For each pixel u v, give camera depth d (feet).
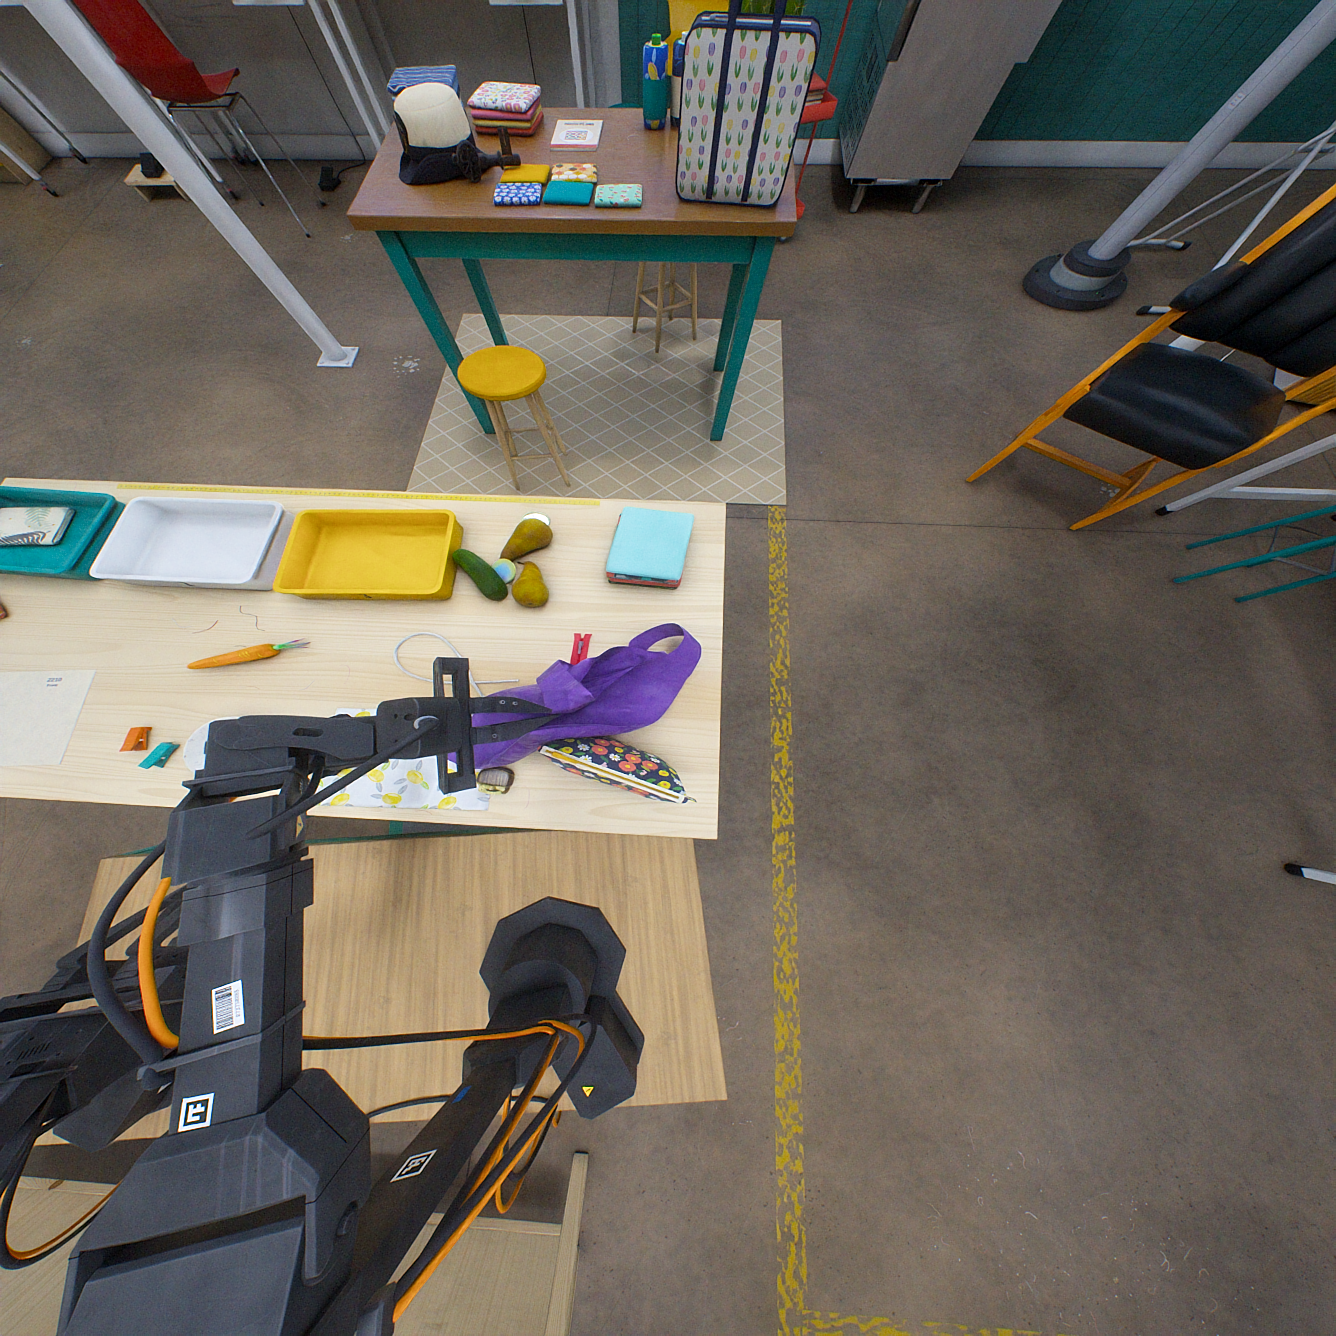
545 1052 0.976
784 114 2.589
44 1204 2.743
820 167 7.428
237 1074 0.502
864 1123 3.290
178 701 1.798
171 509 2.046
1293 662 4.426
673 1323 2.960
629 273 6.586
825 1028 3.486
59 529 2.043
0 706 1.800
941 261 6.570
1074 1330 2.922
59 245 7.027
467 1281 2.475
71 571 1.882
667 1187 3.188
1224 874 3.804
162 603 1.950
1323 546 4.213
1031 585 4.757
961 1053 3.420
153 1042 0.522
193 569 1.991
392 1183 0.683
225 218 4.347
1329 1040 3.413
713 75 2.477
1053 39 6.012
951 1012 3.508
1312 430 5.403
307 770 0.774
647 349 6.023
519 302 6.407
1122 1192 3.142
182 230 7.110
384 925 1.642
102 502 2.040
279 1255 0.428
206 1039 0.518
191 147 6.077
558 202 3.090
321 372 5.993
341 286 6.587
